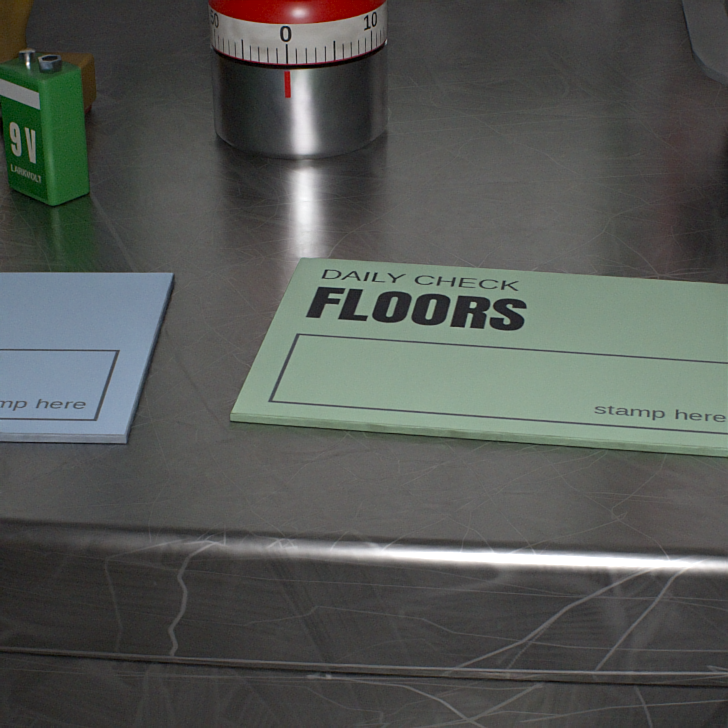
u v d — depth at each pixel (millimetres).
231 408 483
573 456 460
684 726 463
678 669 435
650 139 646
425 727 471
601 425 467
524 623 432
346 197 603
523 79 702
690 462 456
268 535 432
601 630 431
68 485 451
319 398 482
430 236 575
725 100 682
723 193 604
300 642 441
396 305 528
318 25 606
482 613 432
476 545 427
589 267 555
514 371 493
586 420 470
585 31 754
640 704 461
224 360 506
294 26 606
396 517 437
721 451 457
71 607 443
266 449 465
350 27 612
